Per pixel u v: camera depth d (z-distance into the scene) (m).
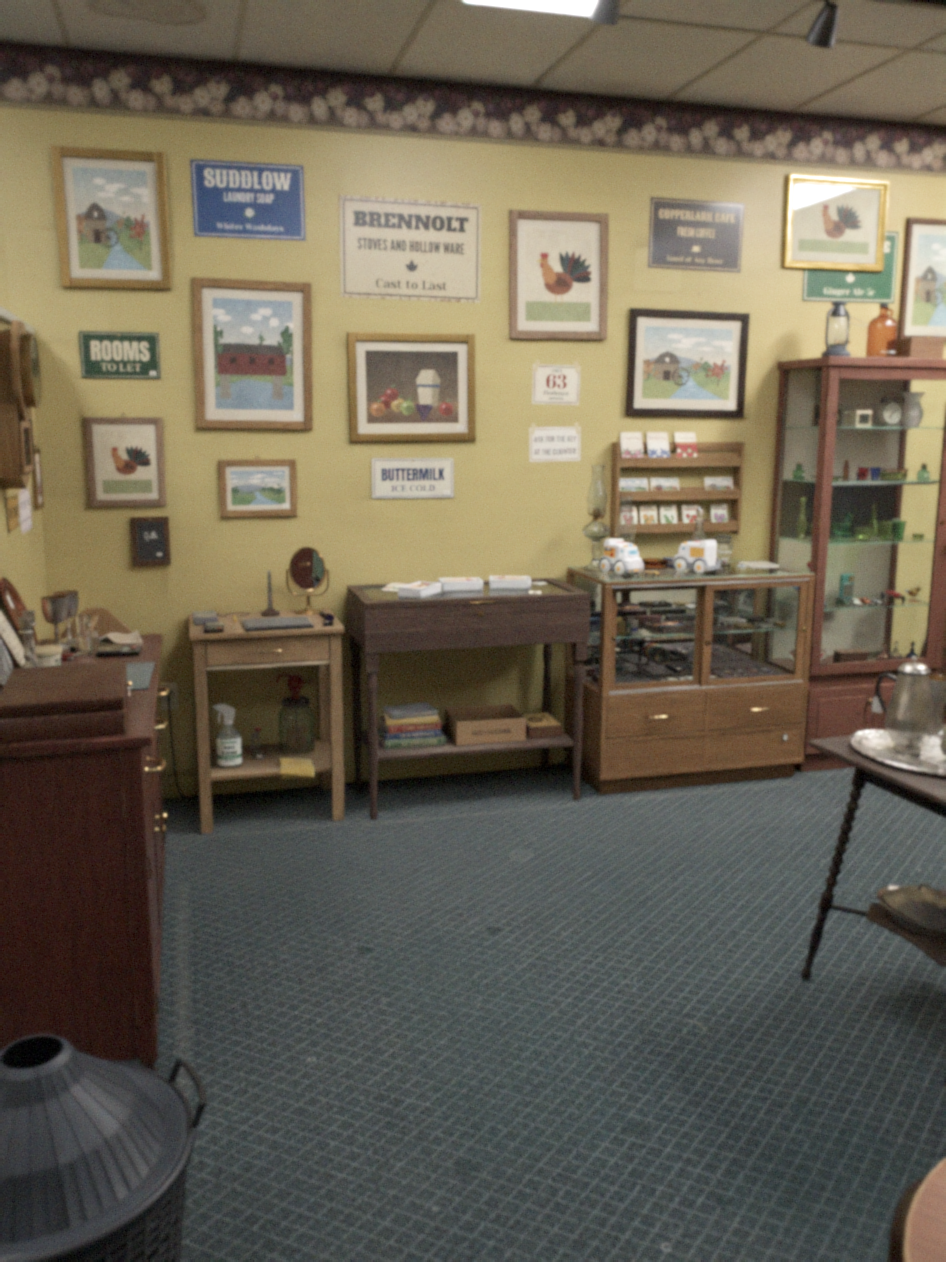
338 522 4.485
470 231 4.413
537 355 4.584
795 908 3.498
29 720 2.296
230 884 3.664
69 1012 2.429
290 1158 2.303
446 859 3.879
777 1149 2.337
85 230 4.026
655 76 4.237
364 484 4.486
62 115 3.945
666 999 2.943
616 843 4.033
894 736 2.820
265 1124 2.414
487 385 4.550
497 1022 2.827
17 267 3.995
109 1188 1.701
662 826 4.204
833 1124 2.421
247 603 4.445
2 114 3.893
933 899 2.826
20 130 3.917
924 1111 2.468
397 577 4.595
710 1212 2.150
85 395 4.136
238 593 4.428
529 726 4.503
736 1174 2.259
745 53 3.968
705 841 4.055
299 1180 2.236
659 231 4.627
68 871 2.371
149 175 4.050
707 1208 2.160
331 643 4.113
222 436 4.299
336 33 3.781
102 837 2.378
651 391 4.743
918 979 3.054
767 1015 2.865
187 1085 2.554
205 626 4.049
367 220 4.296
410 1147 2.339
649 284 4.661
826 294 4.891
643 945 3.247
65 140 3.962
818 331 4.916
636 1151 2.329
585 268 4.564
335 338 4.348
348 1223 2.117
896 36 3.788
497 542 4.687
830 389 4.527
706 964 3.134
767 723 4.671
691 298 4.724
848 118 4.767
